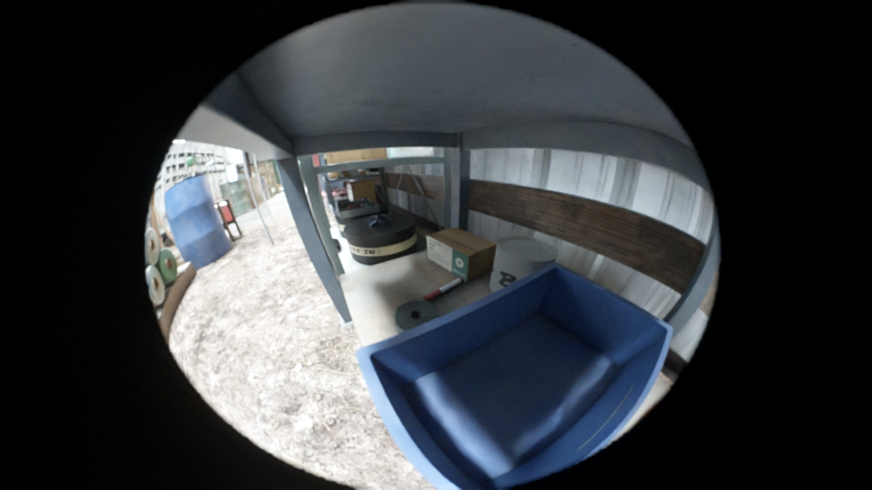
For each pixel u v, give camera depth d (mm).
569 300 347
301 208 410
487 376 286
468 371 299
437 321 254
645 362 154
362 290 531
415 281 566
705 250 117
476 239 597
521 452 138
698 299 119
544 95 149
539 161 623
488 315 301
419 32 54
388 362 229
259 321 620
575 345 316
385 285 551
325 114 206
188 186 727
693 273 166
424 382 282
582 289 318
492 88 152
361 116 252
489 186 618
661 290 345
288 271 993
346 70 95
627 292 459
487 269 597
